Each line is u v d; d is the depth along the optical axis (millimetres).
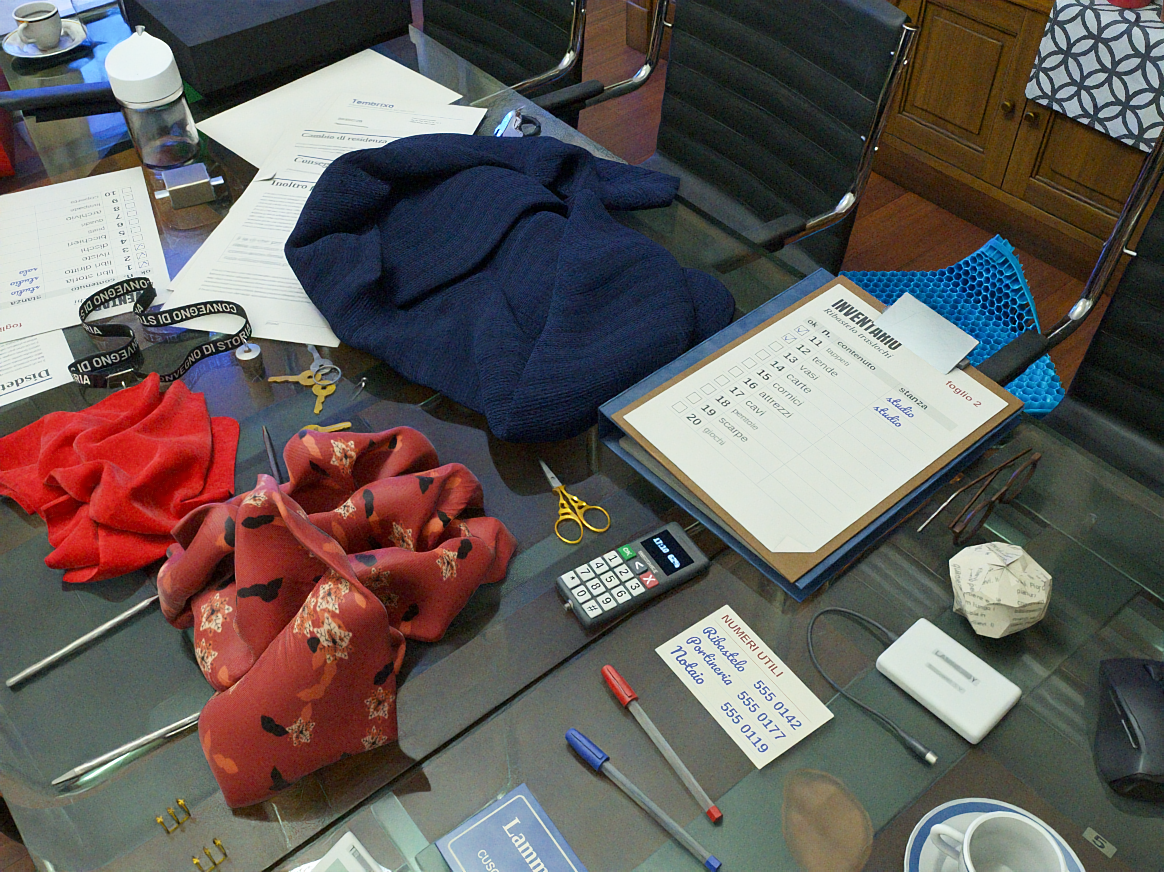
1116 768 777
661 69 3085
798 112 1650
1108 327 1406
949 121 2449
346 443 913
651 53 1835
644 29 3097
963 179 2484
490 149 1334
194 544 804
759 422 994
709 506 931
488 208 1183
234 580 819
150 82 1299
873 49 1484
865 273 2233
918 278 2220
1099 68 2097
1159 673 806
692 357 1050
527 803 766
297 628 746
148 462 981
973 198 2489
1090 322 2273
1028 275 2388
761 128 1733
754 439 980
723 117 1793
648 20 3076
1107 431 1456
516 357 1023
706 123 1829
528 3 1973
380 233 1201
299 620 748
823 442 981
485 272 1109
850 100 1549
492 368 1023
